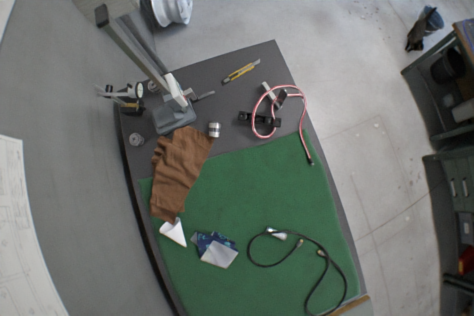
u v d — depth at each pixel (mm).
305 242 564
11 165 254
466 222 982
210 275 540
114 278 402
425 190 1370
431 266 1130
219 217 596
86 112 587
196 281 533
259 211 601
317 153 648
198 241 555
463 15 1971
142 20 1583
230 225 589
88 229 410
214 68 743
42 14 432
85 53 658
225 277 538
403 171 1436
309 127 674
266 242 571
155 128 653
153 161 640
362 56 1750
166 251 564
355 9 1916
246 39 1816
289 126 677
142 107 668
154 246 570
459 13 1977
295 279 529
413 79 1675
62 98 483
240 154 650
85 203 443
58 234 309
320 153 648
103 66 780
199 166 642
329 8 1915
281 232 560
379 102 1618
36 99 378
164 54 1796
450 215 1264
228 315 493
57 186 369
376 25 1856
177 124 655
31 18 383
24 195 262
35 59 394
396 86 1657
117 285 396
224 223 591
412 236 1260
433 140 1446
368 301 511
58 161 402
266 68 739
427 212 1308
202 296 516
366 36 1815
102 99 711
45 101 410
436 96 1412
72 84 545
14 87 309
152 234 582
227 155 651
